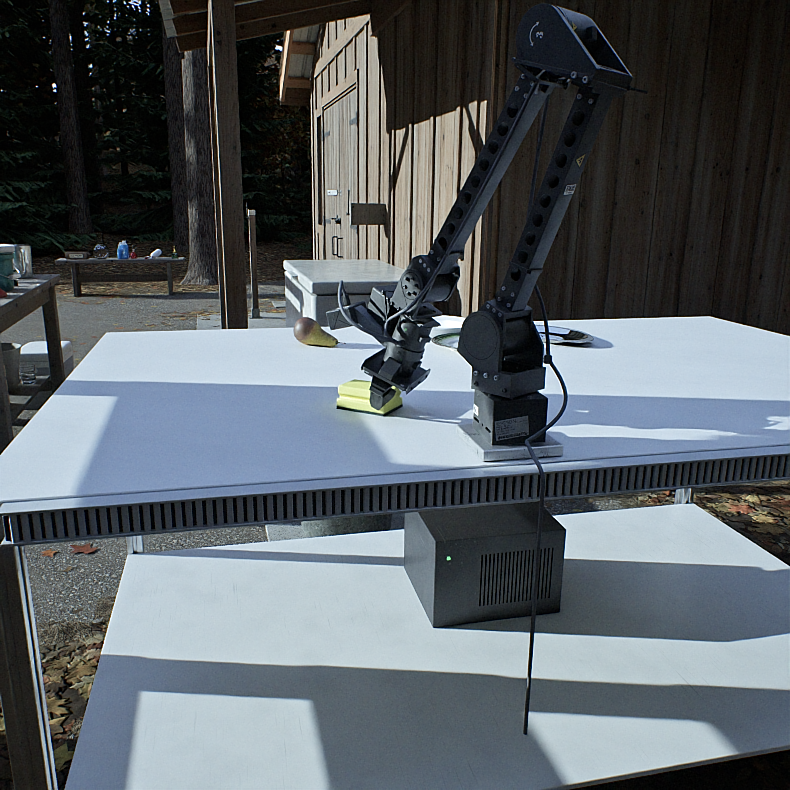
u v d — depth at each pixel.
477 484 0.973
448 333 1.863
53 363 3.972
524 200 3.229
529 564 1.732
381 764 1.303
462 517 1.787
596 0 3.077
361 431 1.141
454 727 1.397
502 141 0.977
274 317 7.552
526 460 1.023
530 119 0.967
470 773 1.285
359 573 1.965
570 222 3.311
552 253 3.329
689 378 1.511
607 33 3.126
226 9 2.764
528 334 1.053
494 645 1.655
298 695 1.481
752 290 3.635
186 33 4.011
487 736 1.374
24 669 0.939
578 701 1.474
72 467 0.975
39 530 0.857
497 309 1.011
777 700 1.484
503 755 1.328
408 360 1.186
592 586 1.914
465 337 1.052
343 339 1.880
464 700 1.472
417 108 3.933
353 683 1.520
